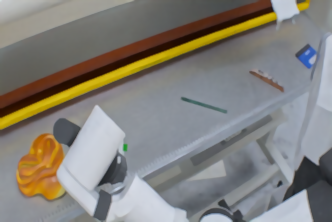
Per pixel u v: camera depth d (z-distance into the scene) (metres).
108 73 1.167
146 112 1.176
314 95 0.753
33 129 1.081
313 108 0.712
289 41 1.476
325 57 0.754
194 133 1.159
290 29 1.522
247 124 1.232
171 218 0.656
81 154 0.632
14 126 1.076
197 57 1.341
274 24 1.520
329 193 0.571
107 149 0.642
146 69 1.274
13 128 1.071
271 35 1.477
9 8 0.757
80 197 0.629
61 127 0.634
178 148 1.121
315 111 0.698
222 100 1.248
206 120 1.193
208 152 1.780
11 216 0.924
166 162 1.089
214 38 1.332
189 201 2.100
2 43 0.936
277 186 2.230
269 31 1.489
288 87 1.330
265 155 2.215
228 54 1.374
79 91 1.118
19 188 0.962
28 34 0.973
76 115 1.132
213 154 1.778
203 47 1.374
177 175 1.692
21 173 0.952
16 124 1.081
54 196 0.958
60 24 1.019
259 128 1.907
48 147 0.999
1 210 0.927
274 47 1.439
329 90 0.677
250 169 2.272
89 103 1.164
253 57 1.387
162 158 1.094
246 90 1.289
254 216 1.156
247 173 2.253
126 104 1.182
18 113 1.036
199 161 1.746
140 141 1.116
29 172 0.959
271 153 2.172
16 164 1.009
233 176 2.228
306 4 1.553
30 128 1.081
